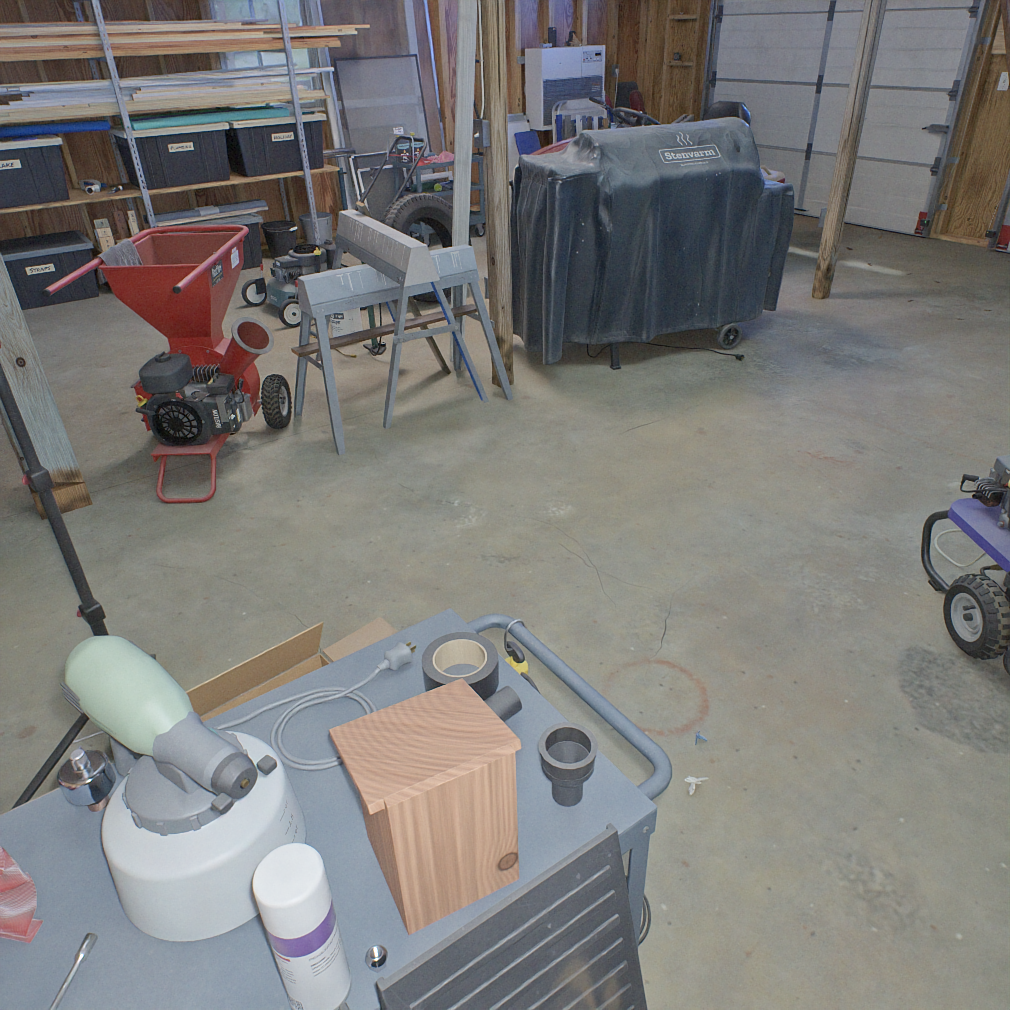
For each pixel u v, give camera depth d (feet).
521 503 10.329
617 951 2.950
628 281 13.414
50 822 3.309
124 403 13.423
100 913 2.964
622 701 7.312
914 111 20.471
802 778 6.532
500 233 12.230
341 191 21.462
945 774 6.532
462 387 13.624
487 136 11.469
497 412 12.725
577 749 3.311
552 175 12.267
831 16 21.393
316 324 11.174
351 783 3.433
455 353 13.916
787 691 7.365
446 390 13.533
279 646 5.114
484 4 10.662
